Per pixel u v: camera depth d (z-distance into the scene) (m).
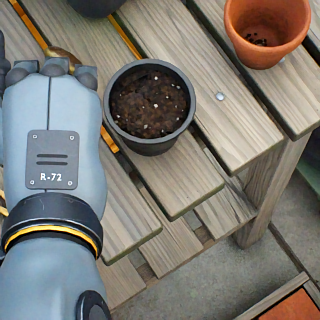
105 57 0.824
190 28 0.834
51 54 0.788
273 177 1.180
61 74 0.599
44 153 0.576
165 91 0.751
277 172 1.165
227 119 0.805
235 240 1.585
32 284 0.509
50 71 0.597
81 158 0.580
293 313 1.455
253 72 0.820
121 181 0.785
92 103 0.594
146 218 0.774
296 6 0.779
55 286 0.502
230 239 1.590
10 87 0.595
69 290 0.506
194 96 0.741
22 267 0.521
